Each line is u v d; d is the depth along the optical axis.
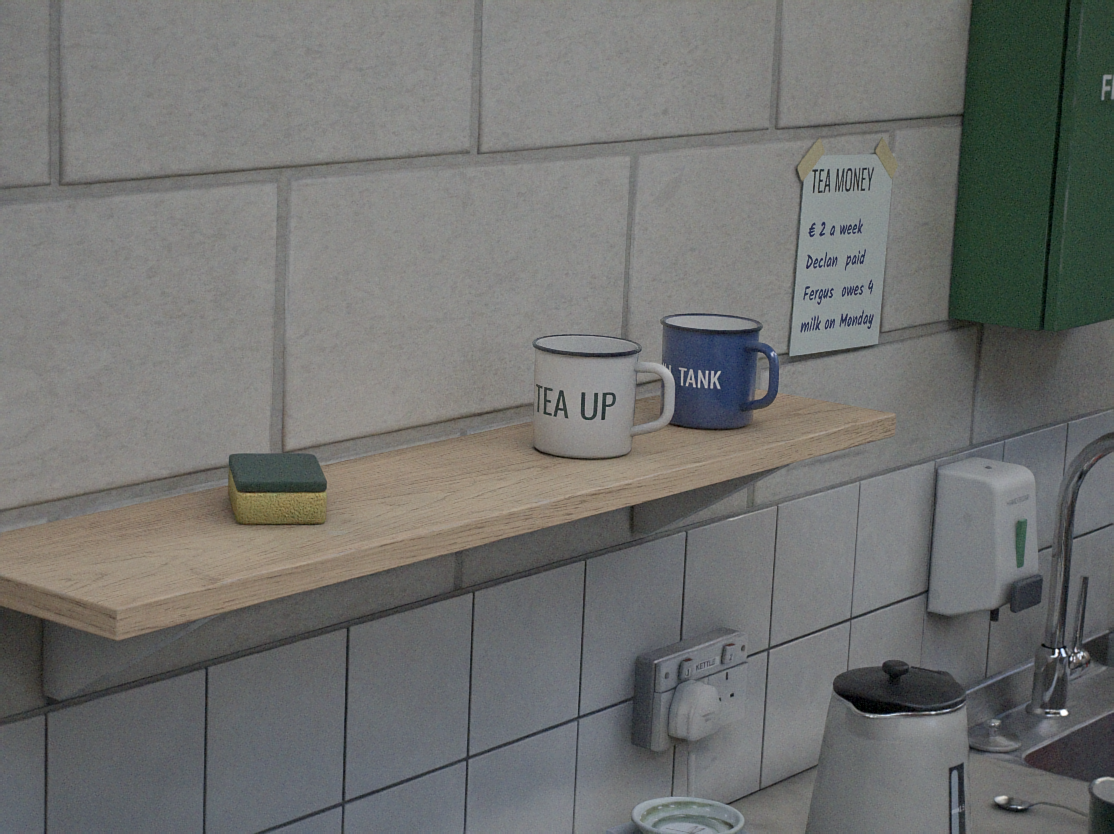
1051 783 2.668
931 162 2.699
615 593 2.342
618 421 2.066
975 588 2.777
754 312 2.471
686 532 2.423
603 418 2.058
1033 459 2.977
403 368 2.070
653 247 2.320
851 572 2.680
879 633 2.749
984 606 2.773
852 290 2.603
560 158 2.195
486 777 2.230
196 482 1.908
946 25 2.677
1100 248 2.749
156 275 1.838
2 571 1.654
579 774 2.343
